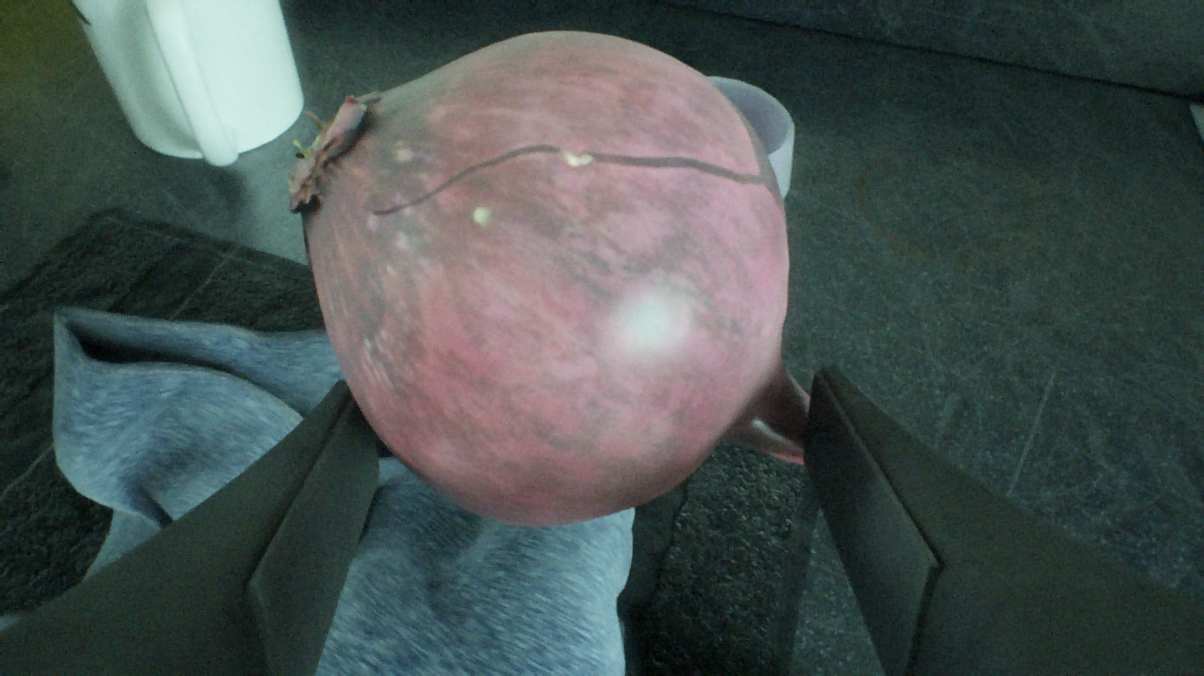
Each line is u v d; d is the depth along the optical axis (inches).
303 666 3.88
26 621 3.14
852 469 4.39
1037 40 17.59
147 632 3.06
